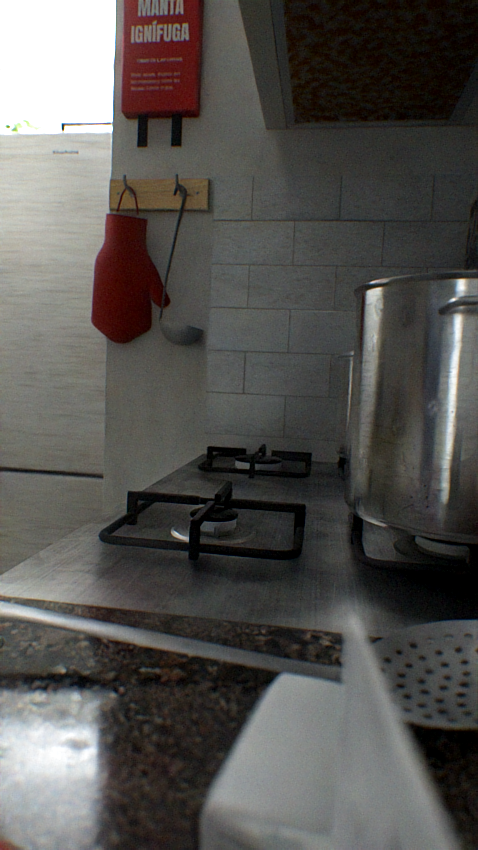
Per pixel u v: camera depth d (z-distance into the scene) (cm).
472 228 118.1
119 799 22.1
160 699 29.1
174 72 121.2
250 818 16.8
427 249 119.8
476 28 86.0
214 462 118.1
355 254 122.1
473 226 115.0
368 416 55.3
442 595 48.1
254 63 97.2
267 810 17.1
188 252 128.0
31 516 188.5
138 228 120.1
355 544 57.2
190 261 128.1
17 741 25.3
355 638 13.7
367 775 11.7
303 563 54.9
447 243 119.1
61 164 177.1
